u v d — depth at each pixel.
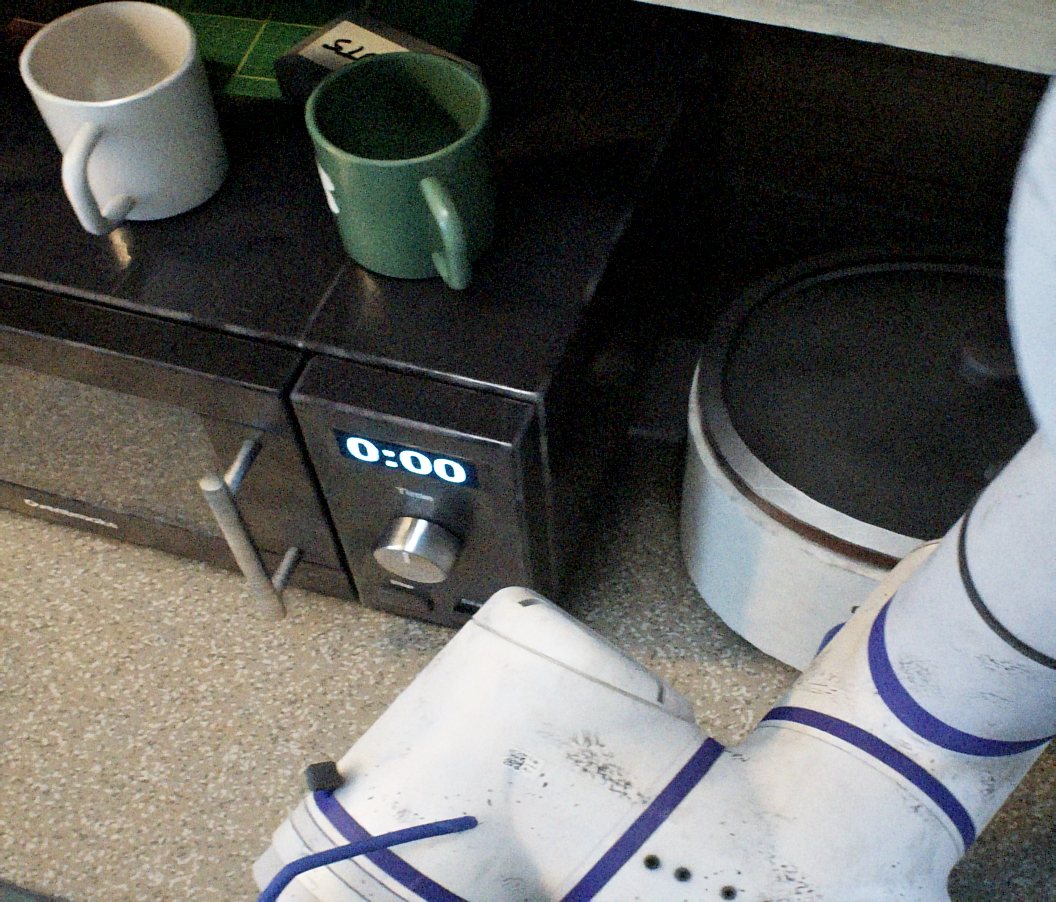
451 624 0.930
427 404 0.727
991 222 1.011
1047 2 0.502
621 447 0.980
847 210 1.032
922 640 0.560
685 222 0.953
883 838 0.598
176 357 0.749
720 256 1.118
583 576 0.970
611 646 0.639
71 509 0.959
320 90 0.716
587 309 0.761
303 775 0.900
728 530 0.832
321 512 0.844
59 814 0.891
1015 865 0.855
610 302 0.809
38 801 0.896
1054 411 0.120
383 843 0.574
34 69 0.744
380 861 0.596
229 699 0.930
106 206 0.770
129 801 0.894
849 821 0.598
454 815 0.596
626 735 0.606
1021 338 0.118
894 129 0.977
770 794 0.609
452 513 0.791
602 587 0.965
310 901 0.601
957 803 0.614
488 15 0.882
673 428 0.854
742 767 0.621
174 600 0.970
